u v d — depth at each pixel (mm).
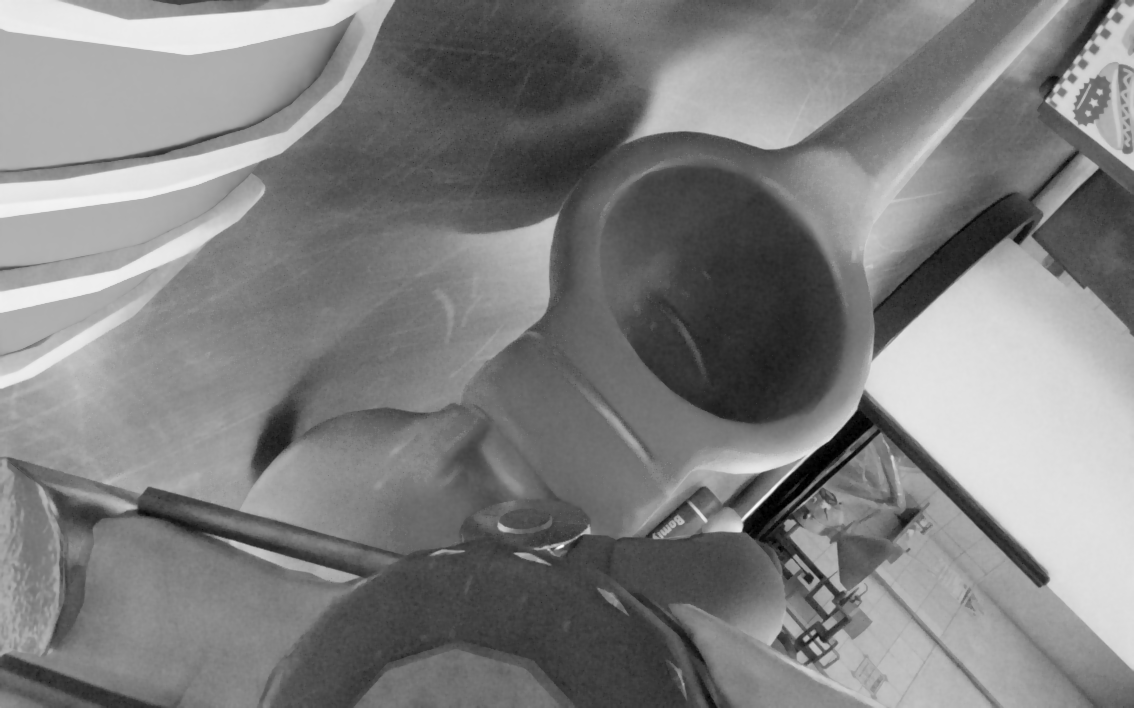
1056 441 506
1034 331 520
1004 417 519
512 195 149
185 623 50
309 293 131
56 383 109
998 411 520
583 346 135
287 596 51
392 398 176
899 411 565
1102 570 505
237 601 51
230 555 56
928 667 5100
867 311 162
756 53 170
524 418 128
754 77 178
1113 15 323
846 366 157
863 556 4528
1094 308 5304
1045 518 517
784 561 4984
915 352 541
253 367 135
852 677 4705
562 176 155
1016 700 5312
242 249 114
